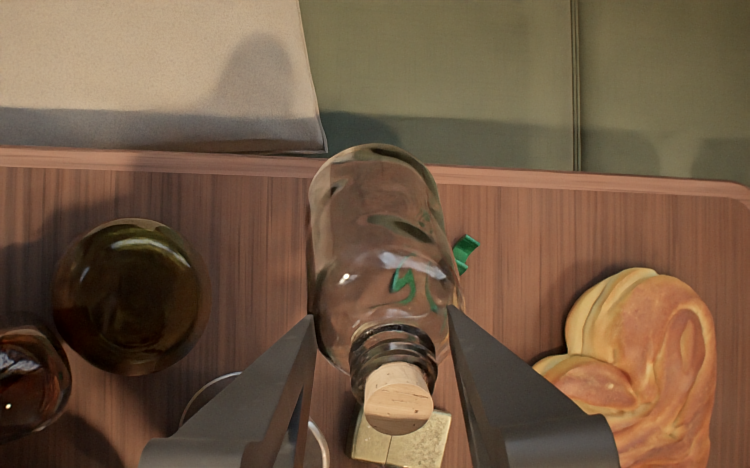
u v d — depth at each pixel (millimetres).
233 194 566
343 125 881
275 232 571
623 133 959
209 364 557
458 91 910
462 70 913
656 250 637
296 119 795
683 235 643
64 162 542
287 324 570
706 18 992
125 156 551
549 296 615
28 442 530
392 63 898
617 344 578
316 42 881
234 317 562
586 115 955
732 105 996
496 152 919
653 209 638
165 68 743
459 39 915
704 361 598
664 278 595
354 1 891
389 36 898
